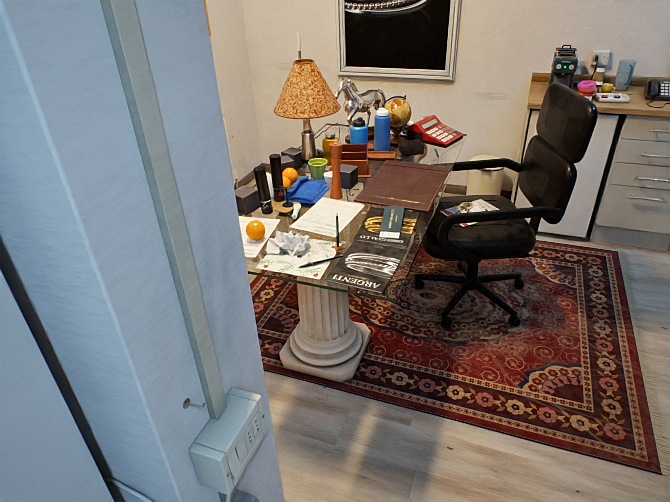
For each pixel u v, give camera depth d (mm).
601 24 3023
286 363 2366
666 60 3001
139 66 453
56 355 579
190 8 528
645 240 3141
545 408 2129
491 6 3181
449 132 2787
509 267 3031
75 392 612
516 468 1903
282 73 3933
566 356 2382
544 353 2405
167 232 536
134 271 512
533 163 2453
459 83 3496
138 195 499
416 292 2857
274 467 983
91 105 428
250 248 1902
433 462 1939
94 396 599
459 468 1913
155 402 581
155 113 483
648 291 2787
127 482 701
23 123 395
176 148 543
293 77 2397
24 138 404
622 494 1799
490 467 1911
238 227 698
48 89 387
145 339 546
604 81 3148
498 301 2591
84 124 424
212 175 617
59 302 516
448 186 3918
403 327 2606
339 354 2329
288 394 2261
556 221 2275
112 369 549
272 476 981
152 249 533
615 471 1876
